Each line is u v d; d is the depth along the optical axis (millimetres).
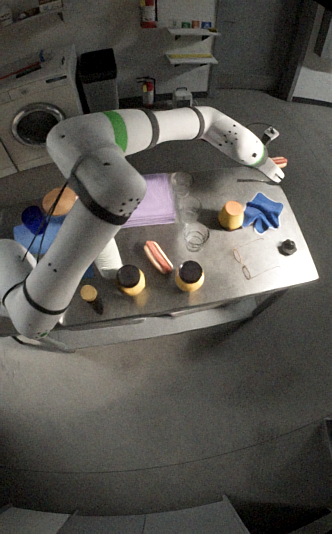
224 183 1101
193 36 1889
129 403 1570
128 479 1369
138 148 638
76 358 1680
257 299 1798
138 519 1112
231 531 808
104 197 473
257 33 1962
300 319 1732
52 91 1610
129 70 2207
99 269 897
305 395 1531
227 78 2594
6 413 1522
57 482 1342
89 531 951
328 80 2305
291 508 1187
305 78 2334
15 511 1116
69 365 1662
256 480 1323
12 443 1438
